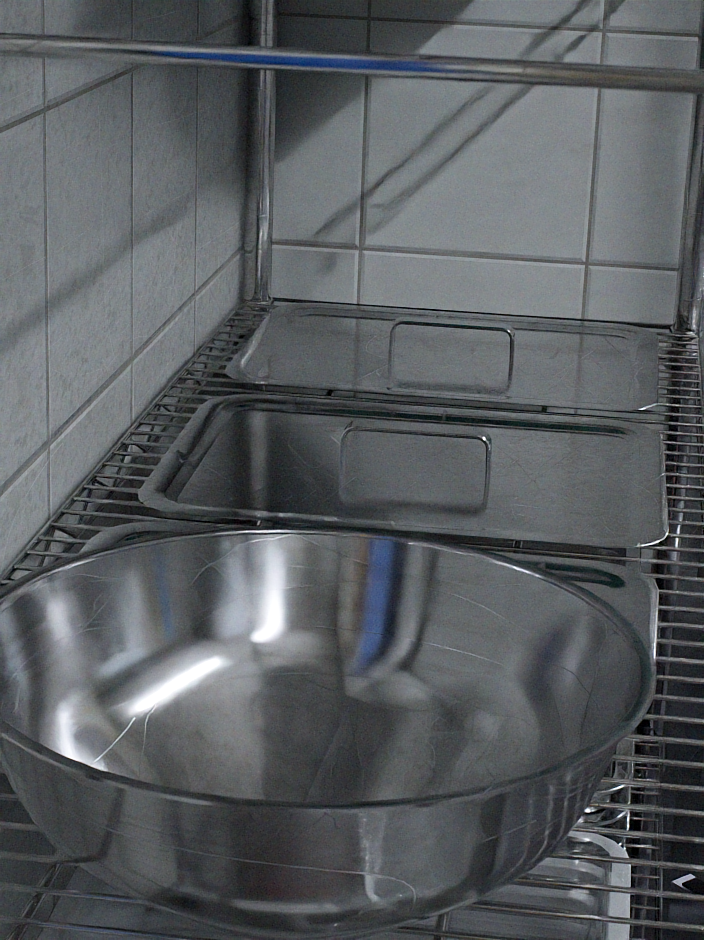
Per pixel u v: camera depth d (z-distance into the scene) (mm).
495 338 1640
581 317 1760
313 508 1224
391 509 1228
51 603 838
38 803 713
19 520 1150
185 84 1482
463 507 1236
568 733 820
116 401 1352
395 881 680
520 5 1685
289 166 1756
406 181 1745
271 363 1541
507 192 1735
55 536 1229
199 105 1535
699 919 1545
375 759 867
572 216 1733
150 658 874
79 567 853
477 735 857
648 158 1709
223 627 891
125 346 1365
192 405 1432
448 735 864
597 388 1507
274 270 1787
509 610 865
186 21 1469
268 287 1743
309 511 1219
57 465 1220
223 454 1320
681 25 1671
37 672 823
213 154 1600
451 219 1750
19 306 1118
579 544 1169
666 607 1096
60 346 1206
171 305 1494
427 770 855
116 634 865
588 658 822
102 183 1272
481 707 865
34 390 1159
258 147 1699
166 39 1412
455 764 851
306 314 1694
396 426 1298
